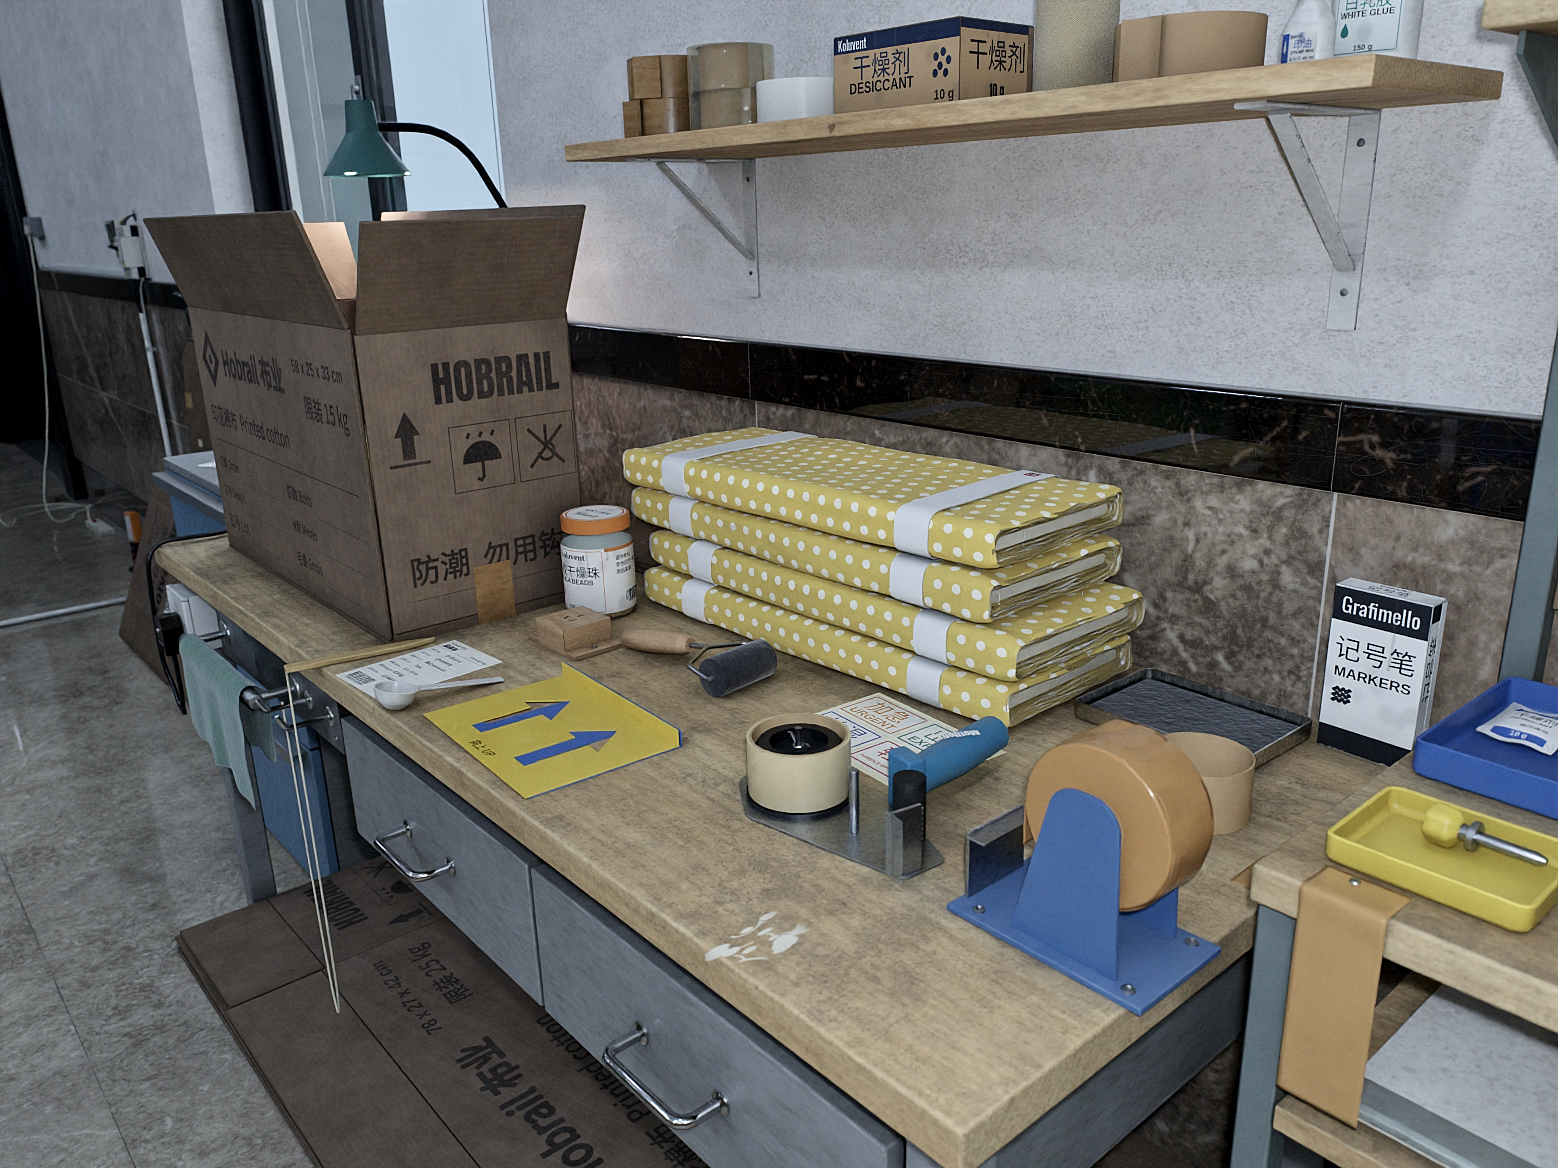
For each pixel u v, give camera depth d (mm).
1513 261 902
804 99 1243
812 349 1485
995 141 1241
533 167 1953
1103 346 1195
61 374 5438
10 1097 1778
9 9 4704
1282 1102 731
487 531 1355
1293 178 1015
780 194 1511
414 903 1883
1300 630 1078
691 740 1057
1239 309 1077
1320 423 1013
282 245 1216
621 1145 1378
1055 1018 684
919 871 835
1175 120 1019
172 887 2332
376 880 1959
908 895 810
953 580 1039
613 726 1085
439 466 1299
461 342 1285
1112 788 688
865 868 844
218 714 1536
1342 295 999
